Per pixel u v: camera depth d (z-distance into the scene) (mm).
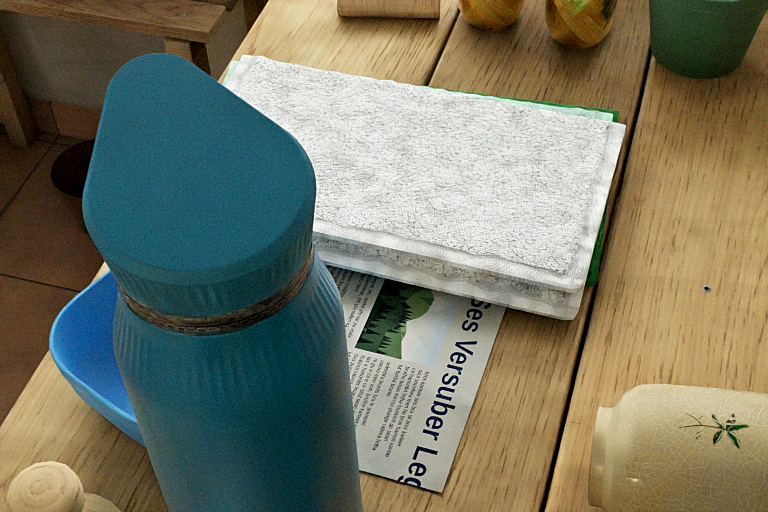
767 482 437
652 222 625
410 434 536
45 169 1945
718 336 570
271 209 308
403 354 568
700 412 456
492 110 659
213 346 319
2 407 1610
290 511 380
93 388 548
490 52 732
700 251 609
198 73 340
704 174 649
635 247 612
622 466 455
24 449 539
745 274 597
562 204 605
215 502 371
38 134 2008
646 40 734
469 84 711
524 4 766
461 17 759
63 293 1752
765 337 568
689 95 696
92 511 502
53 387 563
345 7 751
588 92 701
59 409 554
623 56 724
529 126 648
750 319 576
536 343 571
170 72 340
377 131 650
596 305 587
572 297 573
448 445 531
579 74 713
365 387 555
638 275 599
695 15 663
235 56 739
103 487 524
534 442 531
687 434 450
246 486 362
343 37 748
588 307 589
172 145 322
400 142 643
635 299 588
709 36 674
